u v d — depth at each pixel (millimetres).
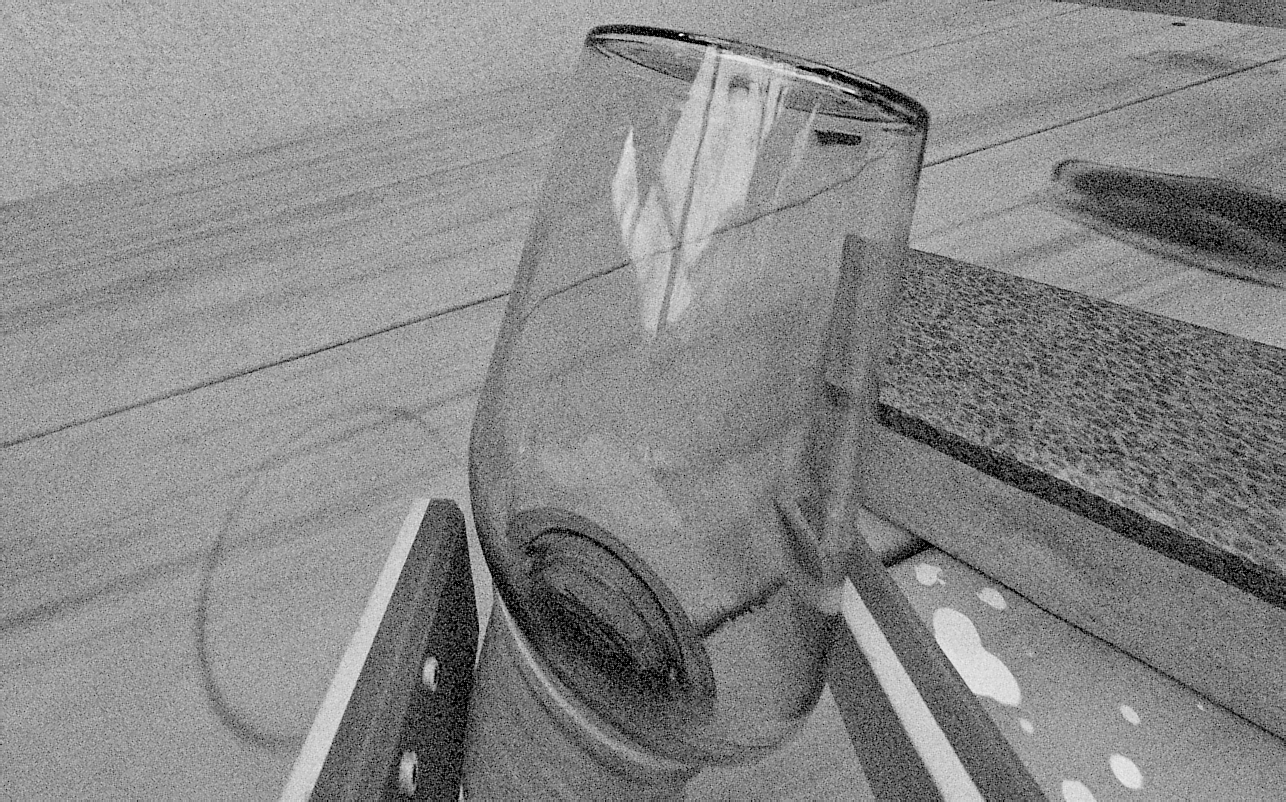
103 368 255
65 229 394
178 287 307
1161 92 350
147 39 468
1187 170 273
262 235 346
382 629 64
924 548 151
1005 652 126
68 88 461
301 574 162
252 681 141
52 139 465
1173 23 443
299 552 168
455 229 320
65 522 188
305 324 263
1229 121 307
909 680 51
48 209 431
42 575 173
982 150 317
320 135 493
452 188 367
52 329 288
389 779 51
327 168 425
